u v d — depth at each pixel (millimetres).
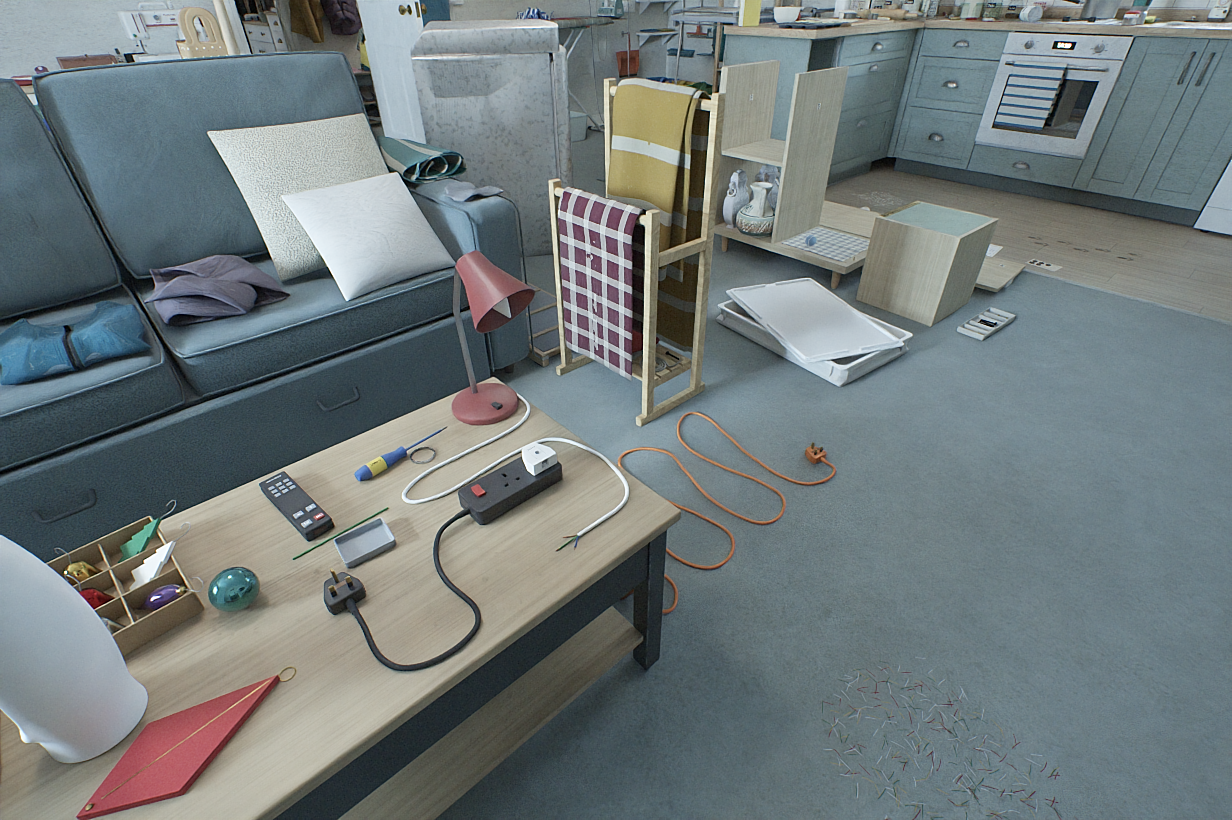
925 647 1210
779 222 2670
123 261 1578
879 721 1090
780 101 3343
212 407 1423
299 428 1590
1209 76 2928
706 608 1291
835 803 982
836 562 1389
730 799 988
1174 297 2525
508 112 2570
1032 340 2236
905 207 2421
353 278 1579
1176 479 1608
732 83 2591
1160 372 2046
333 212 1601
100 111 1466
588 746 1059
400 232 1665
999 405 1896
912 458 1690
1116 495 1561
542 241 2924
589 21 4704
